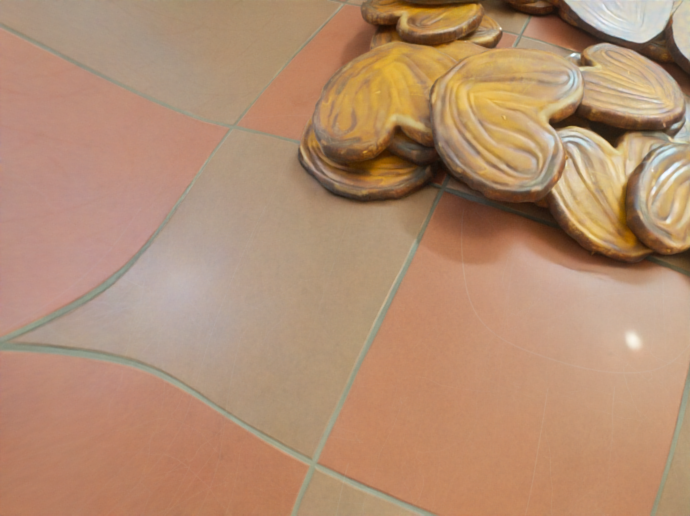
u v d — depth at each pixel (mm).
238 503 211
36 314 253
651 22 351
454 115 254
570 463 229
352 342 252
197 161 305
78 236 275
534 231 286
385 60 281
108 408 231
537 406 241
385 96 273
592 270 276
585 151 267
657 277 275
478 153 249
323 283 267
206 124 321
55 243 272
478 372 247
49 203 284
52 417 231
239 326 254
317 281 267
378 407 238
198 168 302
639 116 263
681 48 338
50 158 298
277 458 224
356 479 222
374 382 243
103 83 329
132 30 353
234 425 229
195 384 237
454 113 254
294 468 222
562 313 263
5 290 259
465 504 219
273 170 300
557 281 272
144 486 215
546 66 261
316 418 234
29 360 243
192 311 256
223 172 300
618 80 285
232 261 271
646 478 225
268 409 235
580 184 264
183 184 296
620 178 270
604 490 222
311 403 237
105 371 239
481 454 230
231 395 236
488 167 247
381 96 272
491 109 254
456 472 226
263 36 369
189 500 212
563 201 261
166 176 299
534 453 231
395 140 280
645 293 270
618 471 227
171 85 337
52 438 227
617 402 243
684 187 261
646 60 307
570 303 266
